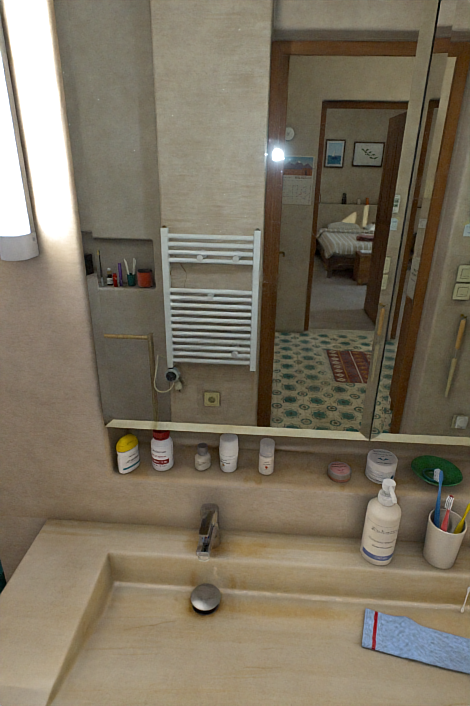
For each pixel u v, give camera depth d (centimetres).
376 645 81.8
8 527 102.9
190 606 90.2
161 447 94.6
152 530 98.4
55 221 74.4
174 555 92.4
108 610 89.0
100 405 88.6
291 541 96.4
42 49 64.7
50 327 82.2
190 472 97.1
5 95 65.1
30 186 72.4
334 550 94.3
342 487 93.7
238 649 80.3
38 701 66.9
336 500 93.9
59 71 65.9
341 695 71.4
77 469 94.9
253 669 75.9
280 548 94.5
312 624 87.2
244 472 97.4
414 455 104.0
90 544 94.5
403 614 89.5
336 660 78.6
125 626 85.1
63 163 70.7
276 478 95.8
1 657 72.7
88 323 81.5
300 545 95.4
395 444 103.8
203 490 95.1
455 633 86.0
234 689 71.7
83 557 91.4
